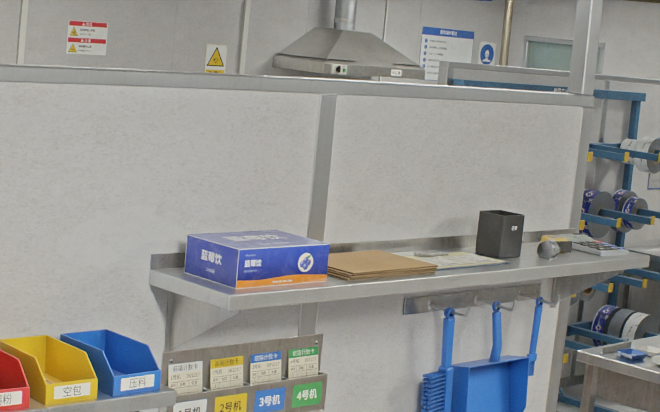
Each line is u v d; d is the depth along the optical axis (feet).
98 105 7.954
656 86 25.488
